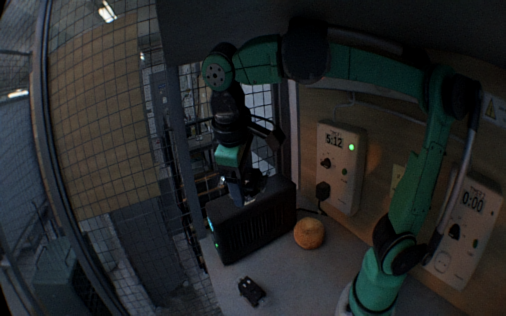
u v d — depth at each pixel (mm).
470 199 143
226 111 220
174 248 1215
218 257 512
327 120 528
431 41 172
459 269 146
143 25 3694
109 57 438
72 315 402
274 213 529
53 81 295
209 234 604
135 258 921
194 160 3119
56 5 600
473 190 137
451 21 76
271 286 414
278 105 802
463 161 109
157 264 1078
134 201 589
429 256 148
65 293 393
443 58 190
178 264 1251
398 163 349
